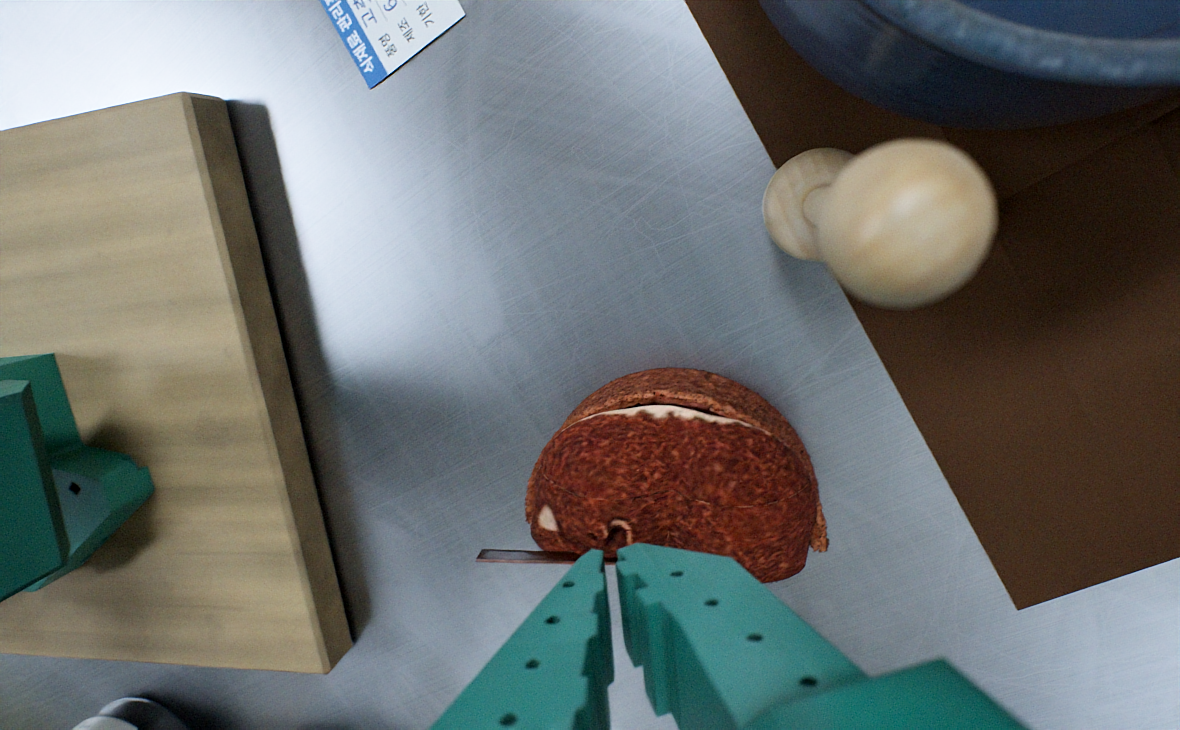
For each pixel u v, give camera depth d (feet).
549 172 0.534
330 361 0.629
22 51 0.623
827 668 0.246
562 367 0.574
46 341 0.641
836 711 0.183
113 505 0.614
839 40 0.338
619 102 0.508
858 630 0.571
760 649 0.263
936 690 0.186
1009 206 0.463
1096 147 0.442
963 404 0.503
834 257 0.170
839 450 0.536
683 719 0.309
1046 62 0.252
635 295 0.543
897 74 0.333
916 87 0.338
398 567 0.672
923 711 0.180
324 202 0.588
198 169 0.553
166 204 0.569
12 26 0.618
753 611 0.290
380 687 0.720
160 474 0.649
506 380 0.590
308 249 0.604
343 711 0.742
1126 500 0.493
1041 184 0.455
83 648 0.743
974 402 0.501
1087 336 0.472
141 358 0.618
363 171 0.572
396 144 0.559
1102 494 0.496
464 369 0.597
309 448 0.661
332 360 0.628
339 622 0.687
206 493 0.642
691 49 0.486
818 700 0.188
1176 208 0.440
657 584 0.326
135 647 0.722
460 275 0.575
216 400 0.610
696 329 0.538
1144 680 0.525
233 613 0.674
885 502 0.537
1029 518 0.513
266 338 0.610
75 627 0.738
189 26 0.576
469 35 0.522
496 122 0.534
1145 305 0.459
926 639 0.559
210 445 0.625
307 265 0.609
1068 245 0.461
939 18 0.256
